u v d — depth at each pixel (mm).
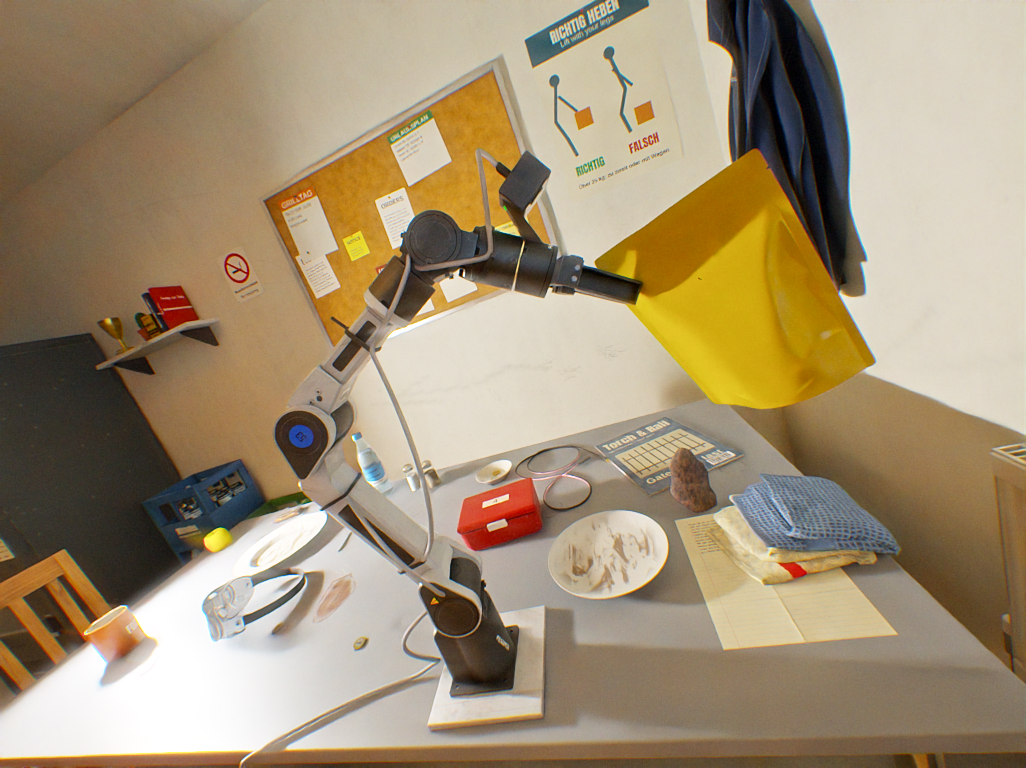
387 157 1601
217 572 1172
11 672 1249
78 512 1908
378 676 592
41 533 1774
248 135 1705
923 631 394
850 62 744
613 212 1507
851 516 494
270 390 2082
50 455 1877
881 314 874
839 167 833
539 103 1451
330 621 757
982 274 626
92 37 1409
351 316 1843
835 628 426
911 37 618
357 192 1667
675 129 1388
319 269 1805
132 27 1428
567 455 1046
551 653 522
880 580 455
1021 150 523
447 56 1466
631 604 547
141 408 2309
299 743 535
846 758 847
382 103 1559
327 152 1658
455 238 388
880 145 737
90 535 1923
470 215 1602
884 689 364
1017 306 590
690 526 644
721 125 1331
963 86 567
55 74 1490
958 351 713
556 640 538
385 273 405
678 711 407
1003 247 583
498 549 775
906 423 906
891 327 856
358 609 760
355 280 1786
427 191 1608
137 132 1804
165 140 1788
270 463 2232
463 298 1709
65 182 1960
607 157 1455
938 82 599
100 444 2065
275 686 650
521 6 1376
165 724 661
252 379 2084
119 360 2016
